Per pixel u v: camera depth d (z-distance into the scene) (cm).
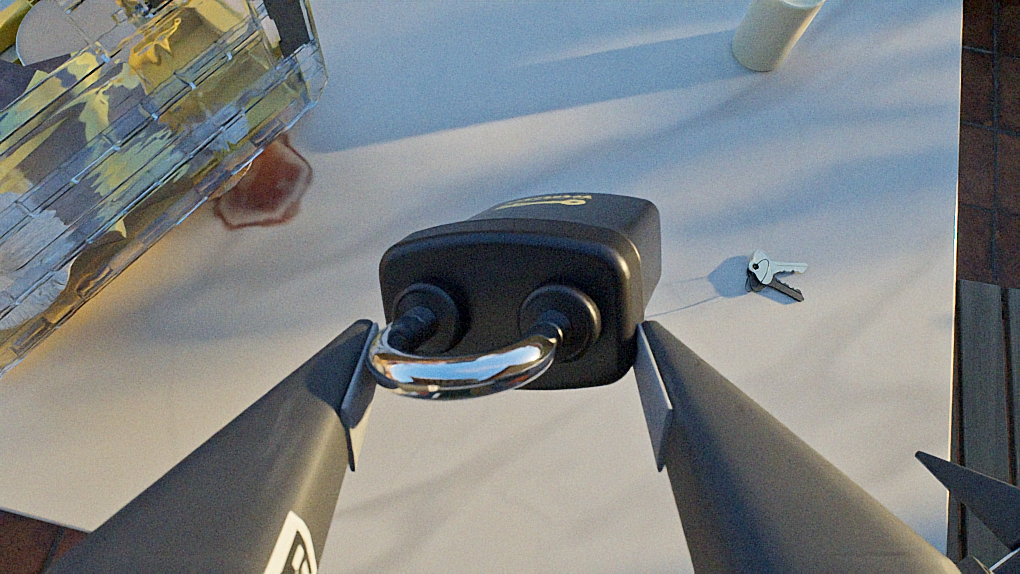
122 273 51.6
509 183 54.8
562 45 59.0
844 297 52.5
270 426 10.6
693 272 52.8
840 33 60.2
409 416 48.8
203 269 51.9
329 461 10.6
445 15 59.7
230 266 52.0
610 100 57.4
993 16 151.9
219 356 49.8
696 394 11.5
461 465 47.8
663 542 46.6
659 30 59.8
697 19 60.3
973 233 135.1
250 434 10.4
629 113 57.1
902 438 49.2
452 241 14.3
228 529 8.6
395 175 54.7
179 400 48.7
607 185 54.9
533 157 55.6
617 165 55.5
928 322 52.0
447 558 45.9
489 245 14.0
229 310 50.9
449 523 46.6
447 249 14.4
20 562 112.0
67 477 46.9
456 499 47.1
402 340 12.9
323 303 51.3
